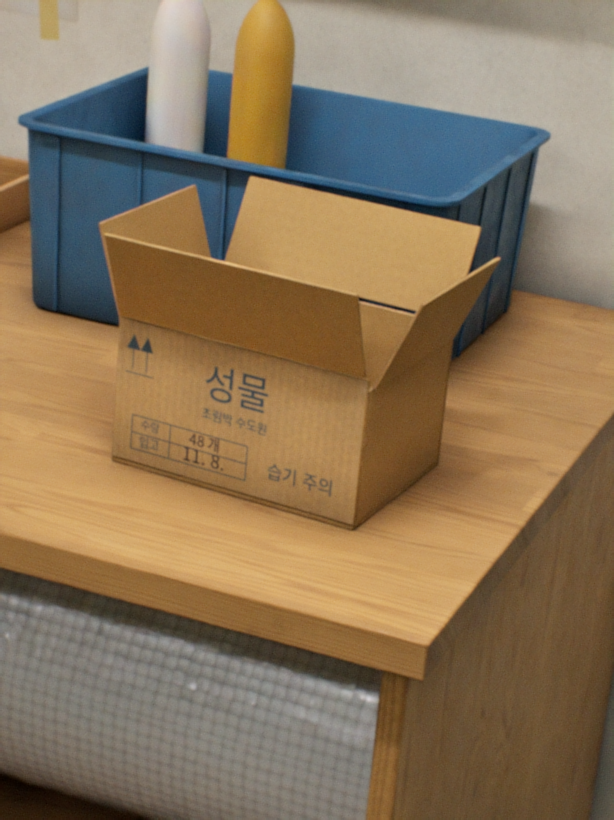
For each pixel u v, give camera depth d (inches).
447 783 60.26
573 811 81.52
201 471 59.97
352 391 56.91
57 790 70.66
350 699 64.29
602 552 75.44
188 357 59.03
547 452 64.83
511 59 77.86
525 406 68.35
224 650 65.84
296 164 79.20
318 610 53.59
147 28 83.08
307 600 54.07
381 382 56.88
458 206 67.02
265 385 58.13
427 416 61.31
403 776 55.29
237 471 59.40
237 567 55.51
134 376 60.07
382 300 62.49
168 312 58.49
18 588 68.28
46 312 72.85
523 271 80.28
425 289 62.04
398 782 54.93
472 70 78.56
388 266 62.60
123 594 55.43
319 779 64.50
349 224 63.29
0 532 56.36
